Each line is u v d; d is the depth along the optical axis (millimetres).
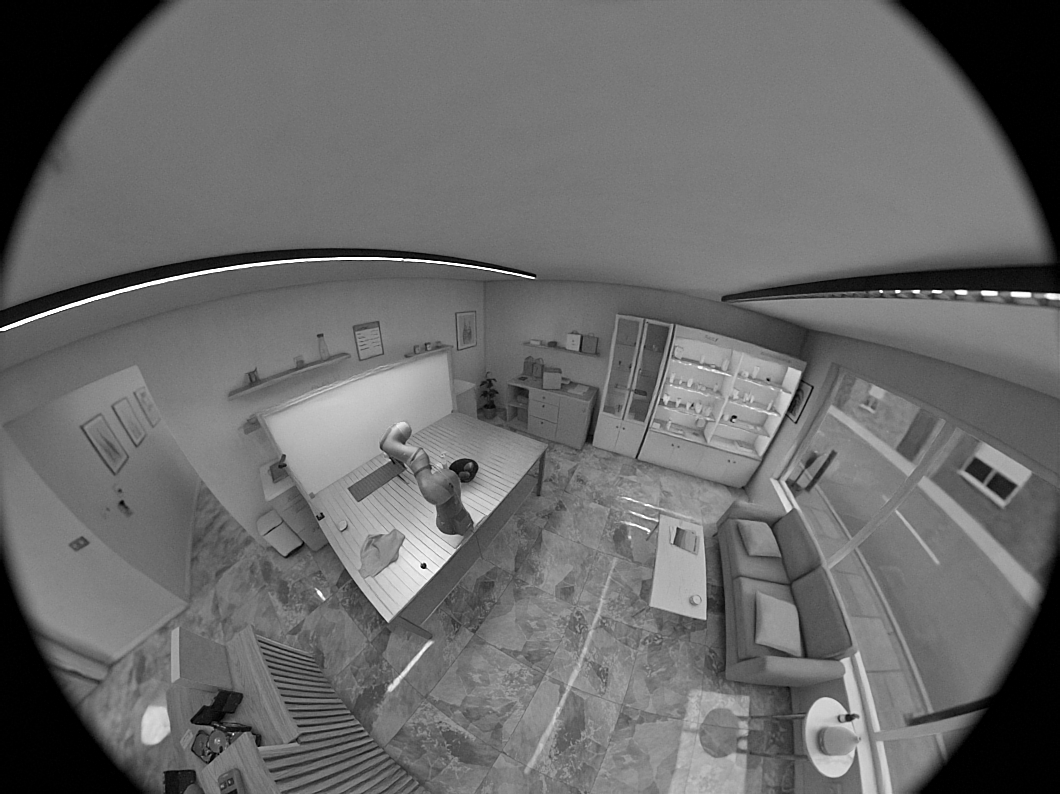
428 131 206
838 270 291
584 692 804
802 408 1573
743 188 233
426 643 1046
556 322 3273
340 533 1098
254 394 1160
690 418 2800
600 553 1852
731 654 704
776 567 1036
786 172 136
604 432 3212
